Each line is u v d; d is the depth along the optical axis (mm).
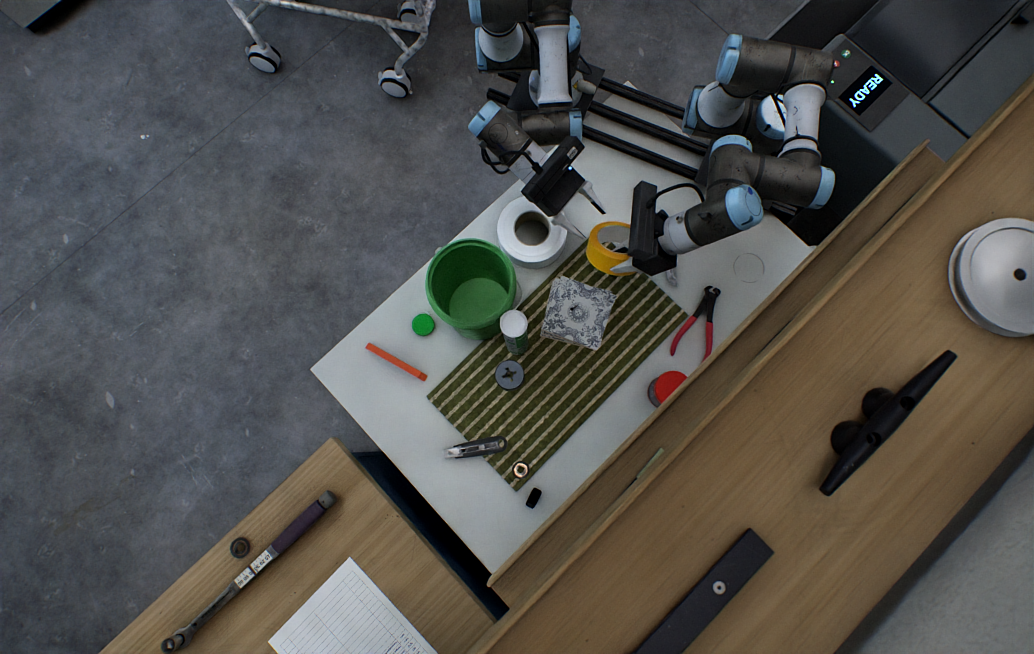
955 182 525
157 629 1121
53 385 2116
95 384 2115
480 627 1116
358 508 1157
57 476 2058
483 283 1350
